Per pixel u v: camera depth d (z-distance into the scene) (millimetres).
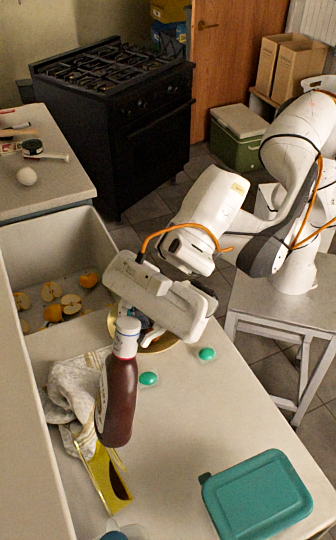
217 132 3390
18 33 3628
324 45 3015
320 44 3046
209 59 3223
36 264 1607
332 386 1964
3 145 1770
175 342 995
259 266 672
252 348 2118
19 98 3981
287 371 2022
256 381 967
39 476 248
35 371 984
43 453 258
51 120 1966
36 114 2013
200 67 3223
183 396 939
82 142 2495
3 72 3775
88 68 2564
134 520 759
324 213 1145
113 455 809
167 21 4661
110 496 778
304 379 1761
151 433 877
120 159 2403
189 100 2639
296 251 1286
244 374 980
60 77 2451
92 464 820
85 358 1005
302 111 776
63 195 1514
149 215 2928
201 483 729
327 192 1094
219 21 3069
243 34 3254
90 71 2352
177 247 588
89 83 2220
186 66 2511
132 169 2539
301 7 3167
